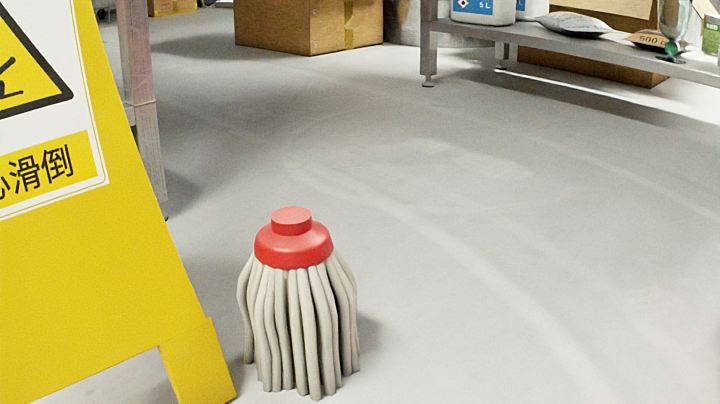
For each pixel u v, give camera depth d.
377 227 0.885
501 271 0.764
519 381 0.563
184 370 0.501
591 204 0.953
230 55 2.273
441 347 0.621
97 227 0.443
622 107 1.552
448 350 0.615
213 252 0.814
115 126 0.451
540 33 1.459
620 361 0.579
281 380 0.558
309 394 0.553
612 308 0.673
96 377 0.555
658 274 0.739
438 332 0.646
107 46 2.791
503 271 0.763
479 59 2.137
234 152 1.199
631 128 1.366
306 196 0.991
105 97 0.443
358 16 2.277
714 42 1.352
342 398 0.548
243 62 2.119
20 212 0.395
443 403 0.539
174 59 2.261
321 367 0.555
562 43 1.349
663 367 0.562
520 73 1.921
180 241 0.843
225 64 2.098
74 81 0.422
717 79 1.087
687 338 0.604
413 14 2.332
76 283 0.430
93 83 0.435
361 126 1.351
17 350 0.392
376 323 0.663
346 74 1.876
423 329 0.651
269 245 0.512
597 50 1.286
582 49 1.314
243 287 0.552
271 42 2.316
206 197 0.990
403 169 1.102
